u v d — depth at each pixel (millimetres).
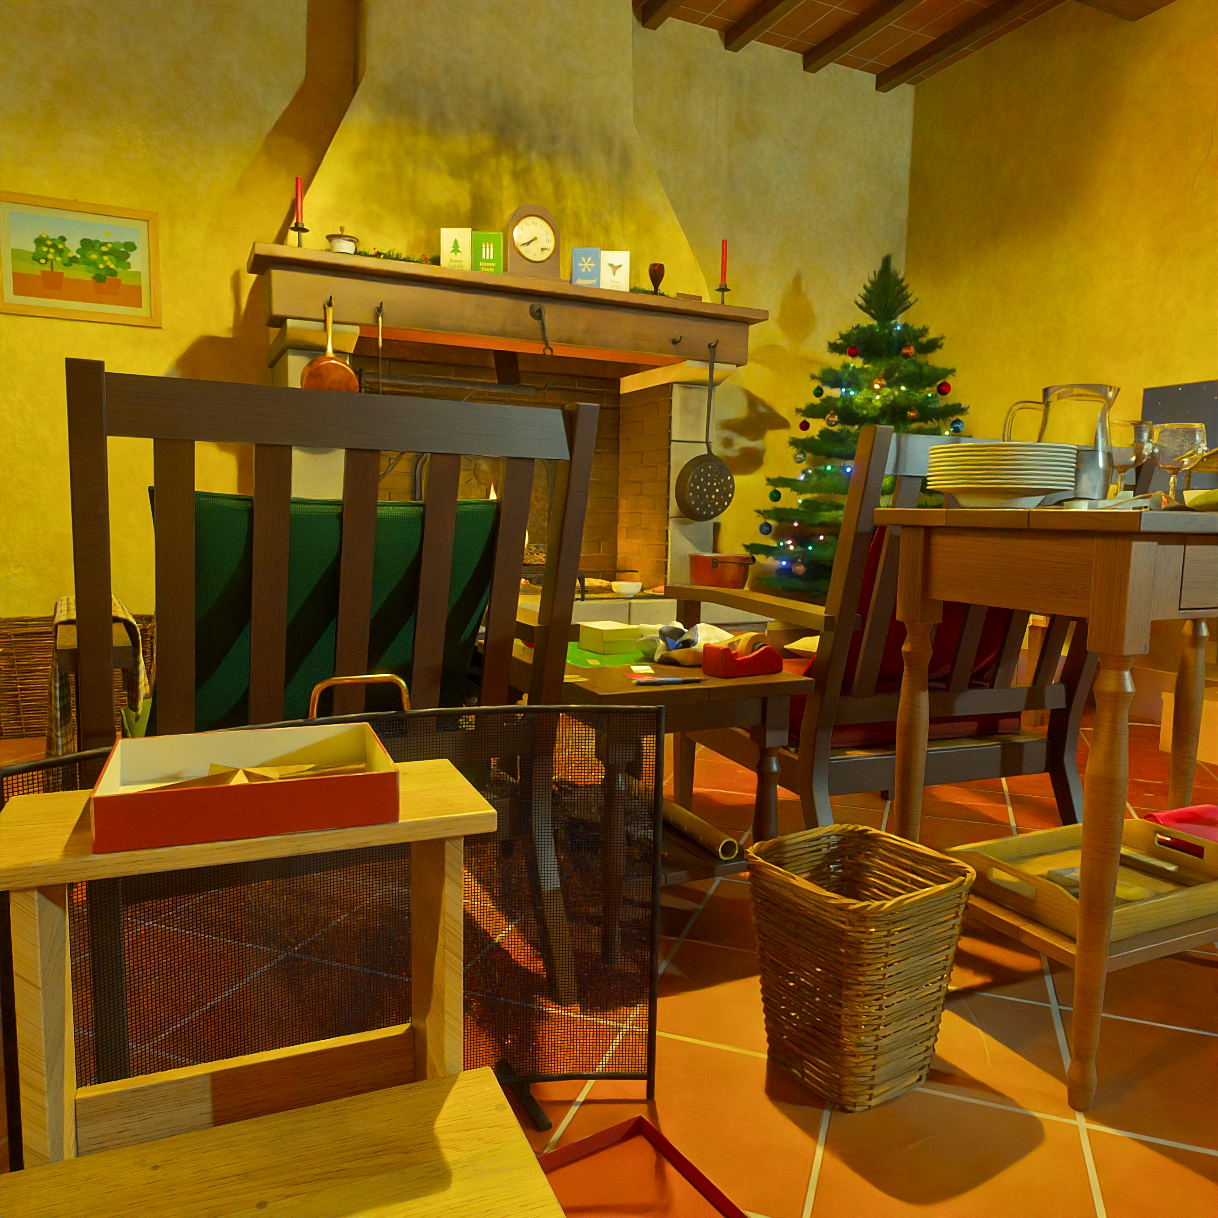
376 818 777
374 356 3654
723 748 2087
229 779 805
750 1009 1446
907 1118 1190
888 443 1567
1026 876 1330
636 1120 1145
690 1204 1030
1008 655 1866
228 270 3462
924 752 1465
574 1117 1179
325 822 761
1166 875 1458
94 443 1044
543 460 3978
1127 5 3522
